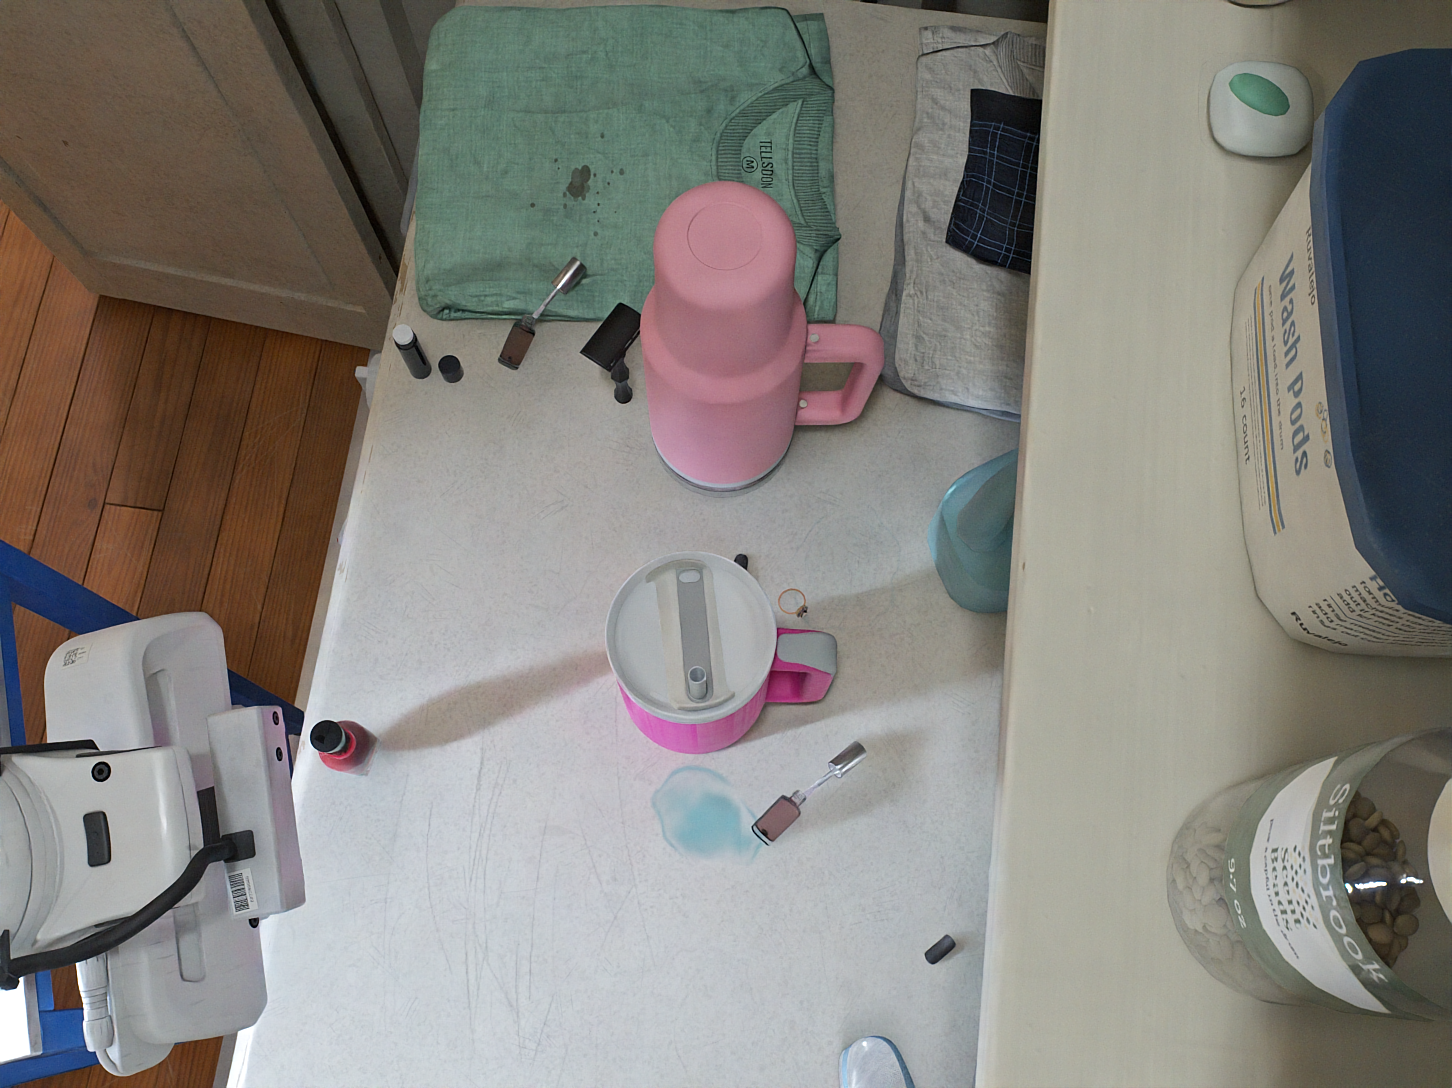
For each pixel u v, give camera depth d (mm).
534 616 963
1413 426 398
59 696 630
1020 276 1002
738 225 726
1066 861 463
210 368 1977
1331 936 342
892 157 1072
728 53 1071
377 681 948
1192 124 544
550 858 917
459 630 960
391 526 980
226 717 605
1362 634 448
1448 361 404
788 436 943
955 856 923
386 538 977
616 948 902
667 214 730
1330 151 421
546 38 1067
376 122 1632
